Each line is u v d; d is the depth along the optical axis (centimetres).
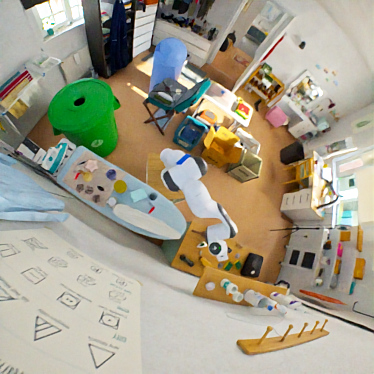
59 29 88.8
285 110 312.9
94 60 168.6
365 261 100.6
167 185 64.9
